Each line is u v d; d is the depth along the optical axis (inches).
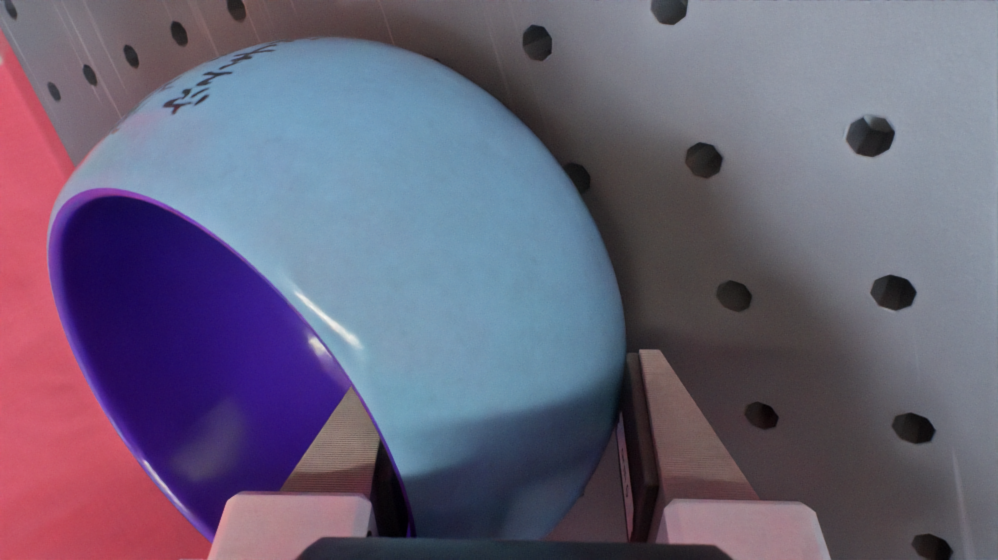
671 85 4.80
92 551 9.87
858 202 4.49
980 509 4.95
